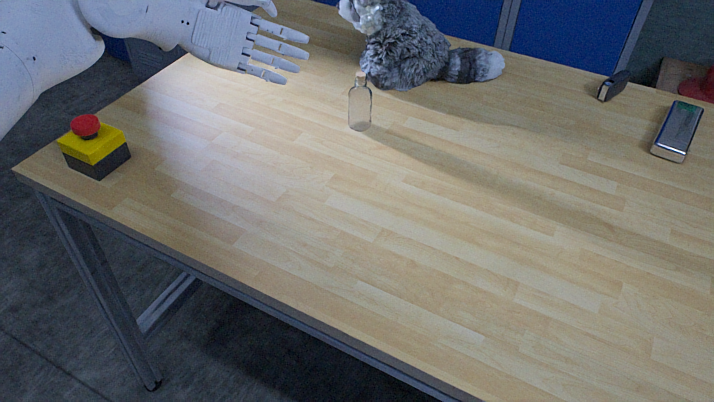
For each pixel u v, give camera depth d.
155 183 0.820
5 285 1.576
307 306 0.664
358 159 0.865
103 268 1.028
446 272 0.703
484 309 0.663
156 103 0.971
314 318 0.654
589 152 0.883
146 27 0.583
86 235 0.961
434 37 0.972
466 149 0.885
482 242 0.741
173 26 0.604
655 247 0.737
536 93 1.006
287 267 0.707
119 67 2.445
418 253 0.726
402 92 1.004
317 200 0.797
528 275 0.701
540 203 0.797
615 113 0.962
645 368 0.608
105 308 1.089
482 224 0.765
